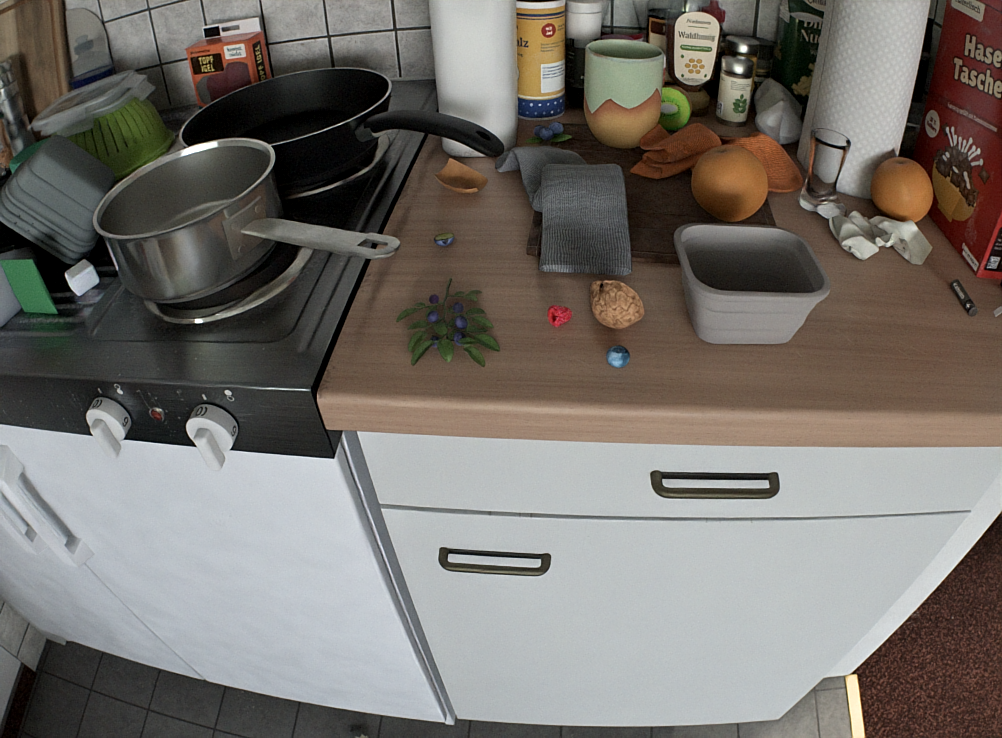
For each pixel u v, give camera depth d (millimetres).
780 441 426
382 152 686
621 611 652
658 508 517
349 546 578
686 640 702
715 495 465
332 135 582
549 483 503
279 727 1059
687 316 479
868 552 555
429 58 849
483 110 634
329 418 443
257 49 756
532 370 442
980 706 981
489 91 618
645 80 608
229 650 858
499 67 602
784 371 435
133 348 465
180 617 791
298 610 703
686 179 627
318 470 498
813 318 476
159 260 440
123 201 501
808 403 413
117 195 491
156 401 452
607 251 521
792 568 577
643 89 614
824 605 635
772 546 550
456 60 594
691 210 582
